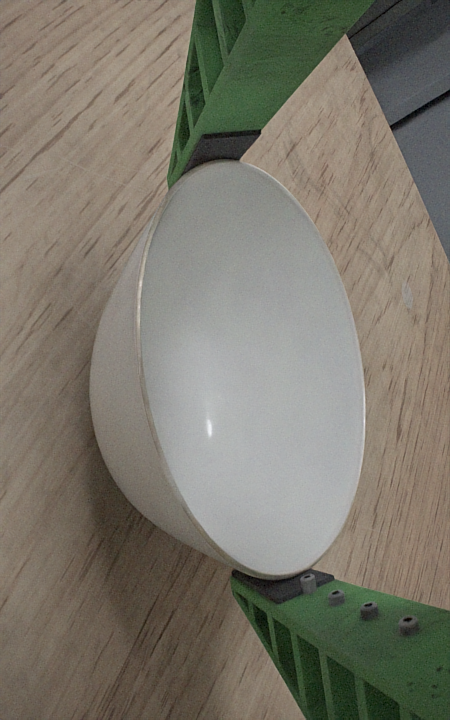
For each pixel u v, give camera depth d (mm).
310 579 124
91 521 162
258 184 151
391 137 338
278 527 153
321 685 114
